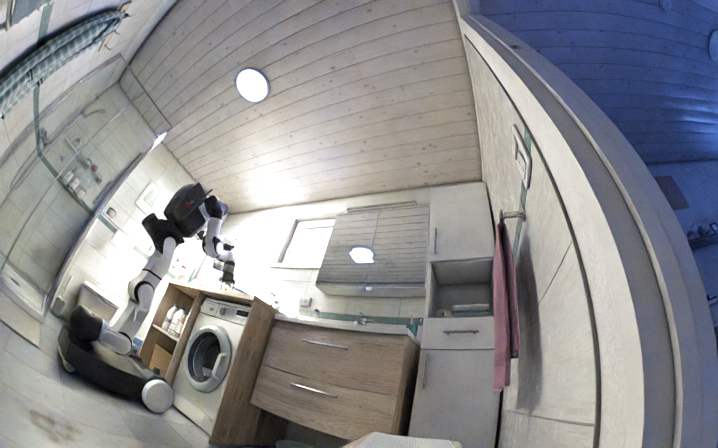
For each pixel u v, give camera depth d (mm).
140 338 1759
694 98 675
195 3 1201
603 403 138
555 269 358
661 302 109
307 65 1586
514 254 774
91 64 915
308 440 1191
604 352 169
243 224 3028
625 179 185
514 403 564
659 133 1098
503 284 549
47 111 720
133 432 480
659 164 1272
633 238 158
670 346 83
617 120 1237
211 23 1344
